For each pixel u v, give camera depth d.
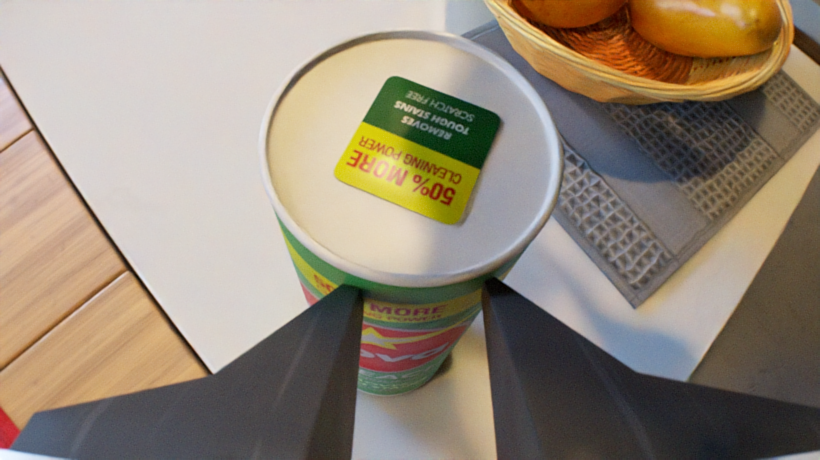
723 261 0.304
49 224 0.280
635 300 0.286
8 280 0.264
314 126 0.112
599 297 0.288
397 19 0.370
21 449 0.053
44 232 0.278
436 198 0.106
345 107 0.114
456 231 0.103
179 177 0.301
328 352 0.076
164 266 0.276
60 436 0.055
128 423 0.057
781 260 0.451
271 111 0.110
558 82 0.344
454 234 0.103
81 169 0.298
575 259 0.297
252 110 0.325
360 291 0.105
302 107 0.114
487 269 0.098
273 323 0.268
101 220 0.285
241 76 0.337
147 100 0.323
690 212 0.315
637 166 0.327
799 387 0.397
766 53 0.305
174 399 0.063
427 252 0.101
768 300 0.431
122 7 0.359
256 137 0.317
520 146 0.114
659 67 0.359
